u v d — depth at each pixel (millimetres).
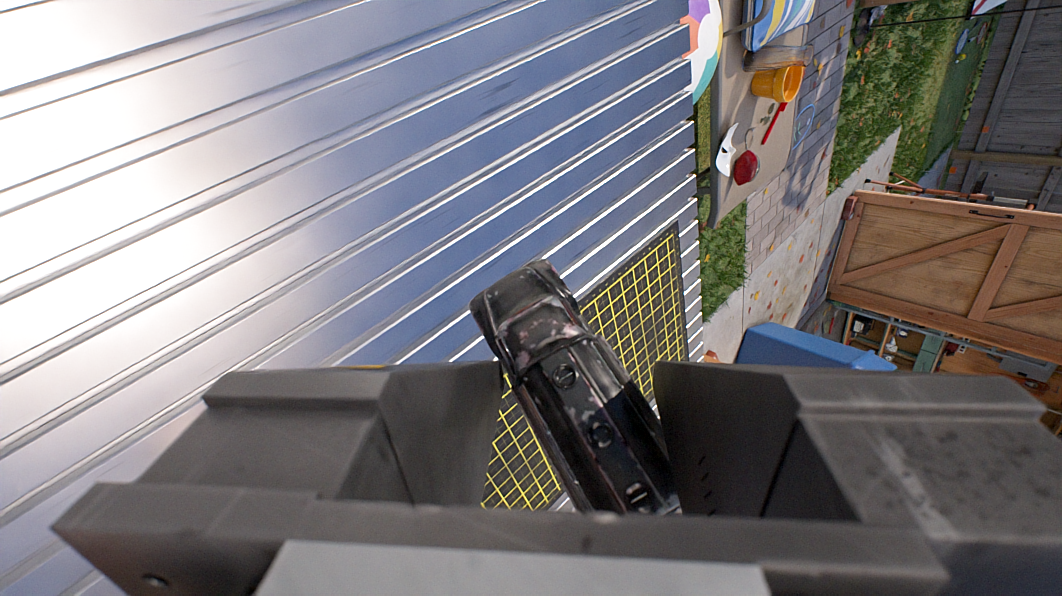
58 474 270
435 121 346
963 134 5650
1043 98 4971
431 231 376
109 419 277
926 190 3914
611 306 577
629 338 631
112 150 239
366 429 53
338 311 351
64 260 249
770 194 2766
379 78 310
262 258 301
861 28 2759
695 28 899
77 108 225
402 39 312
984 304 3338
